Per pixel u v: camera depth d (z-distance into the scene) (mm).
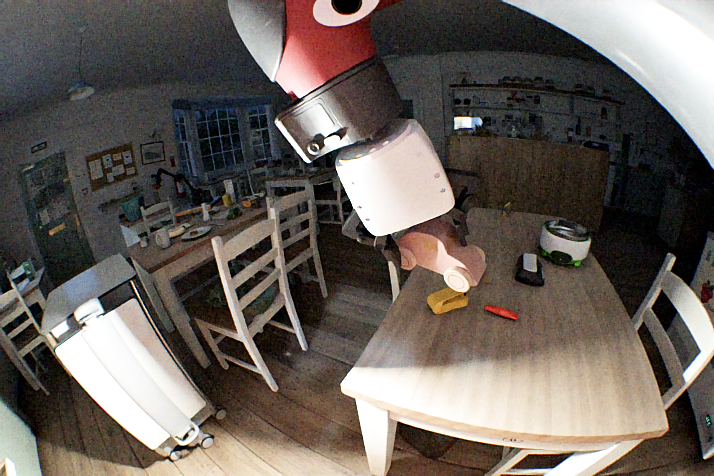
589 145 2097
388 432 476
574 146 2186
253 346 1023
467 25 2415
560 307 501
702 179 1485
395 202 241
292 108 176
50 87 1023
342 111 168
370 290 1963
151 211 2034
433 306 561
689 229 1185
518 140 2555
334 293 1970
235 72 3734
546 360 378
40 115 1250
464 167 3071
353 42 139
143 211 1948
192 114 4110
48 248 1785
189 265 1173
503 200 2975
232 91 4417
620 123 2436
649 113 2046
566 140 3188
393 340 514
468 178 235
